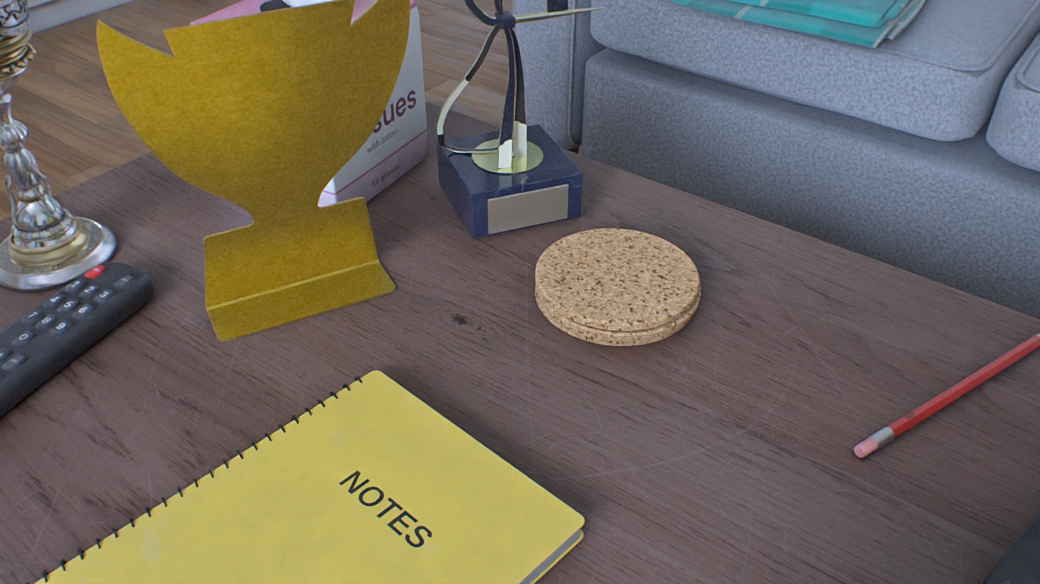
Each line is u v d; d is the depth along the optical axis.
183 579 0.372
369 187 0.635
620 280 0.534
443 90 1.830
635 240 0.569
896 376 0.492
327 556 0.383
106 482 0.430
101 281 0.534
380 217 0.624
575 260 0.551
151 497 0.423
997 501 0.421
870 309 0.541
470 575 0.375
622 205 0.637
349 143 0.496
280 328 0.526
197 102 0.432
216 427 0.460
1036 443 0.451
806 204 1.112
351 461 0.426
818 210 1.105
